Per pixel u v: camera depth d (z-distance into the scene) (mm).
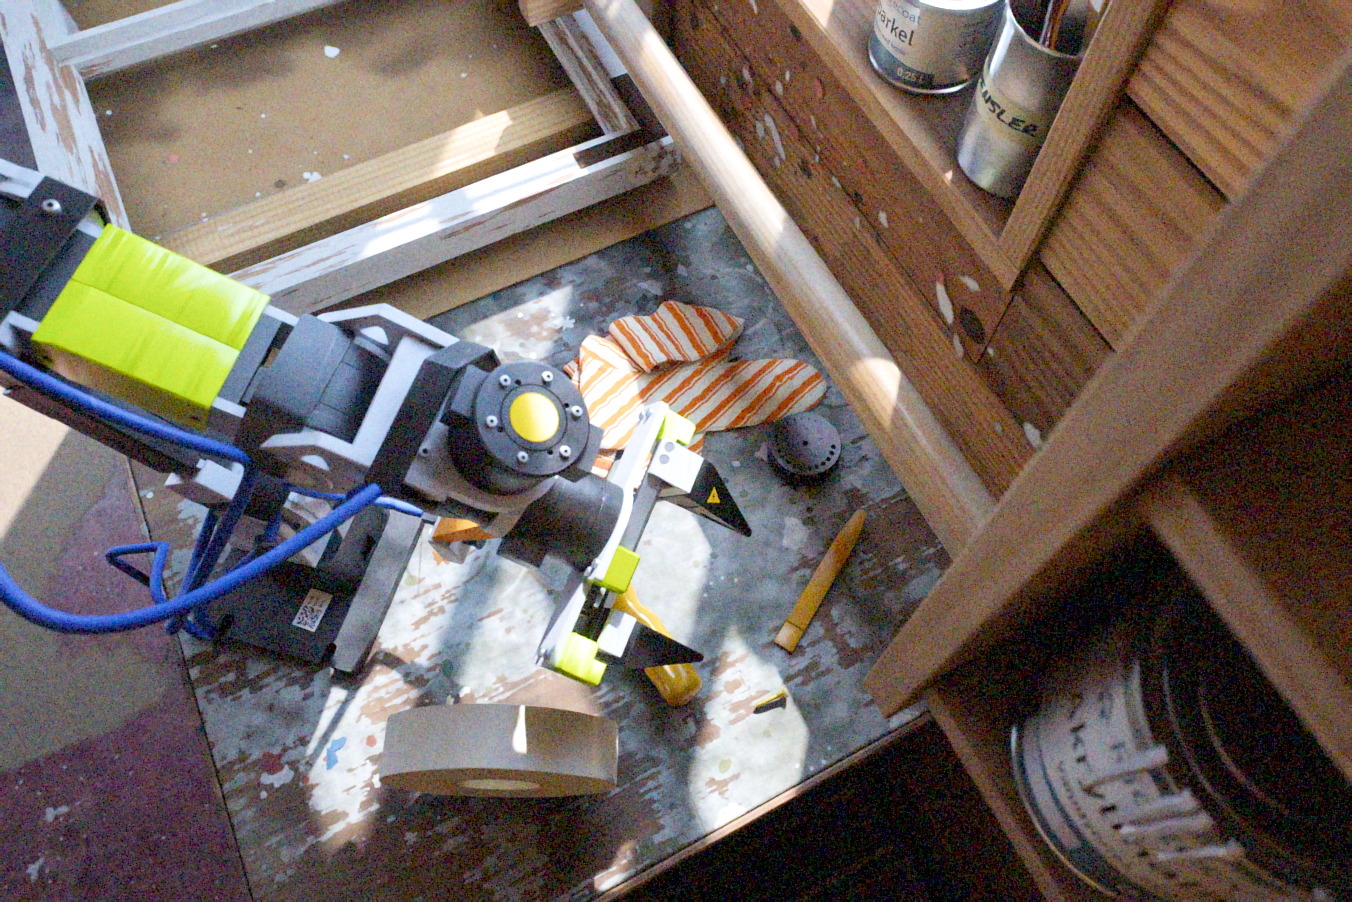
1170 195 443
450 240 800
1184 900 307
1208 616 281
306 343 467
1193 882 283
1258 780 261
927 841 1307
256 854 633
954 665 369
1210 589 198
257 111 923
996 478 706
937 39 583
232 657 691
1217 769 256
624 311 831
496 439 429
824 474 747
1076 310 546
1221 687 272
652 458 551
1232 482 193
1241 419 196
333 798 650
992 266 584
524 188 805
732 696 684
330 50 961
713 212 881
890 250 718
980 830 1079
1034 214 527
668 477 548
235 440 451
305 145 905
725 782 658
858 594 720
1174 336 170
